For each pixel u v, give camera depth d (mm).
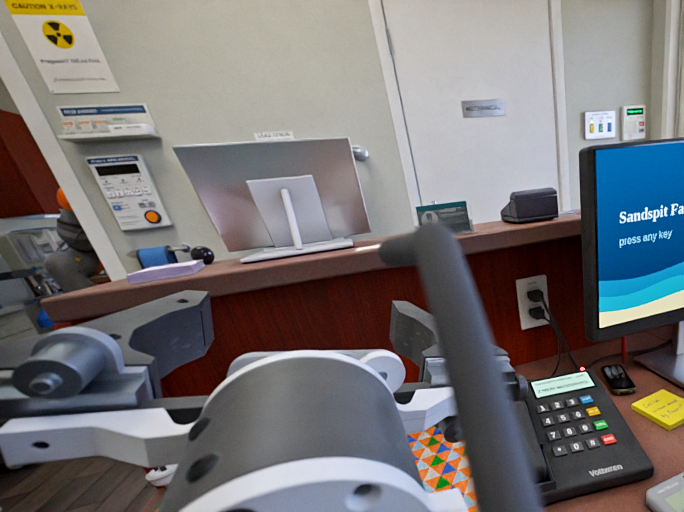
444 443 573
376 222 1731
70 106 1278
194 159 538
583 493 438
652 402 596
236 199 591
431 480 499
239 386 91
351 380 100
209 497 60
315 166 607
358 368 109
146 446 94
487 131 1782
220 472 65
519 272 742
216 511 57
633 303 604
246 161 565
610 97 1916
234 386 92
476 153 1797
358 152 1542
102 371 102
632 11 1815
